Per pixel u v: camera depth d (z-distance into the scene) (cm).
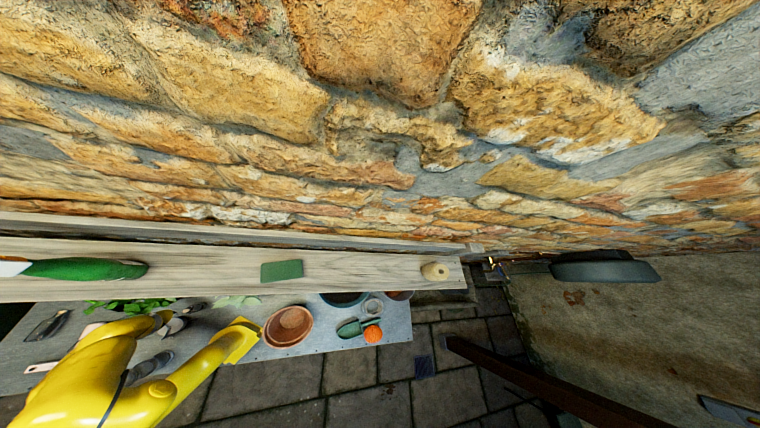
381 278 53.8
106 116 15.9
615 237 65.4
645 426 66.5
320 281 47.7
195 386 42.5
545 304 186.2
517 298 211.2
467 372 163.8
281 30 10.9
